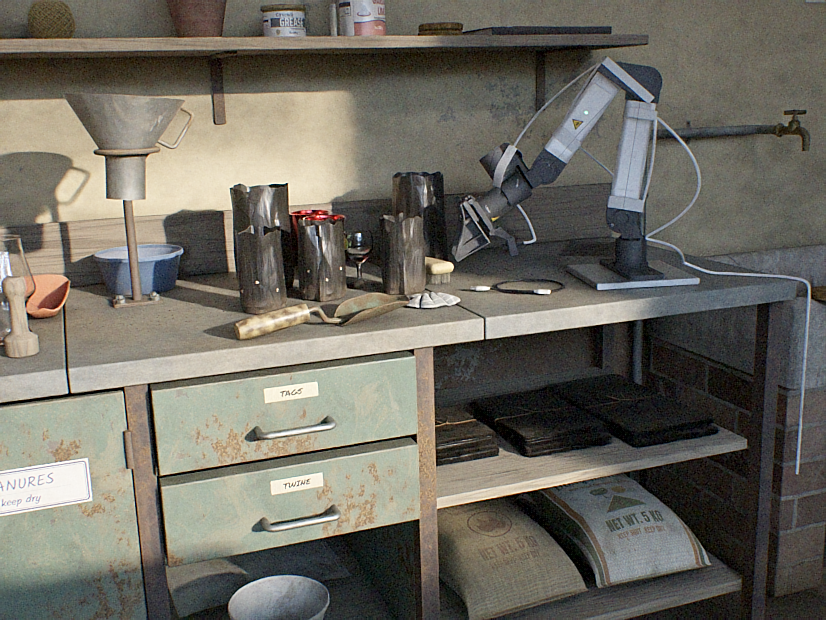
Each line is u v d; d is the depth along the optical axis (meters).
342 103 2.156
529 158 2.355
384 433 1.591
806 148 2.362
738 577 2.043
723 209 2.600
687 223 2.566
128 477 1.449
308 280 1.771
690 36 2.450
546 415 2.042
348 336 1.528
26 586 1.427
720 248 2.623
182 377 1.444
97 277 2.013
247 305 1.683
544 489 2.258
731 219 2.616
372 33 1.967
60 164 1.968
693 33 2.451
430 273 1.887
